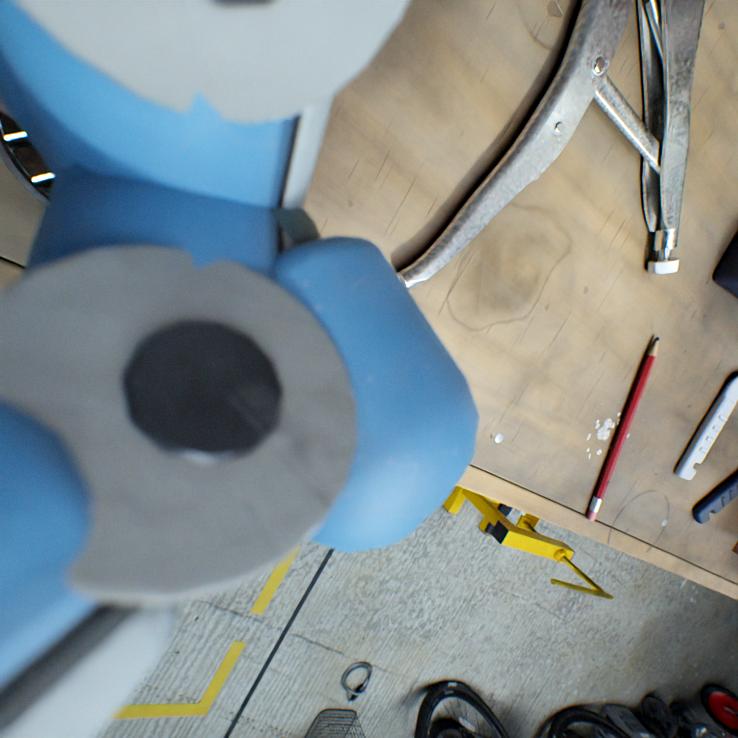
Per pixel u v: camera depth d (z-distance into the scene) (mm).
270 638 1366
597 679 2312
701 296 316
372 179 196
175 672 1261
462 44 195
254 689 1399
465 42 195
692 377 342
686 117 240
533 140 207
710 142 273
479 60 200
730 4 247
